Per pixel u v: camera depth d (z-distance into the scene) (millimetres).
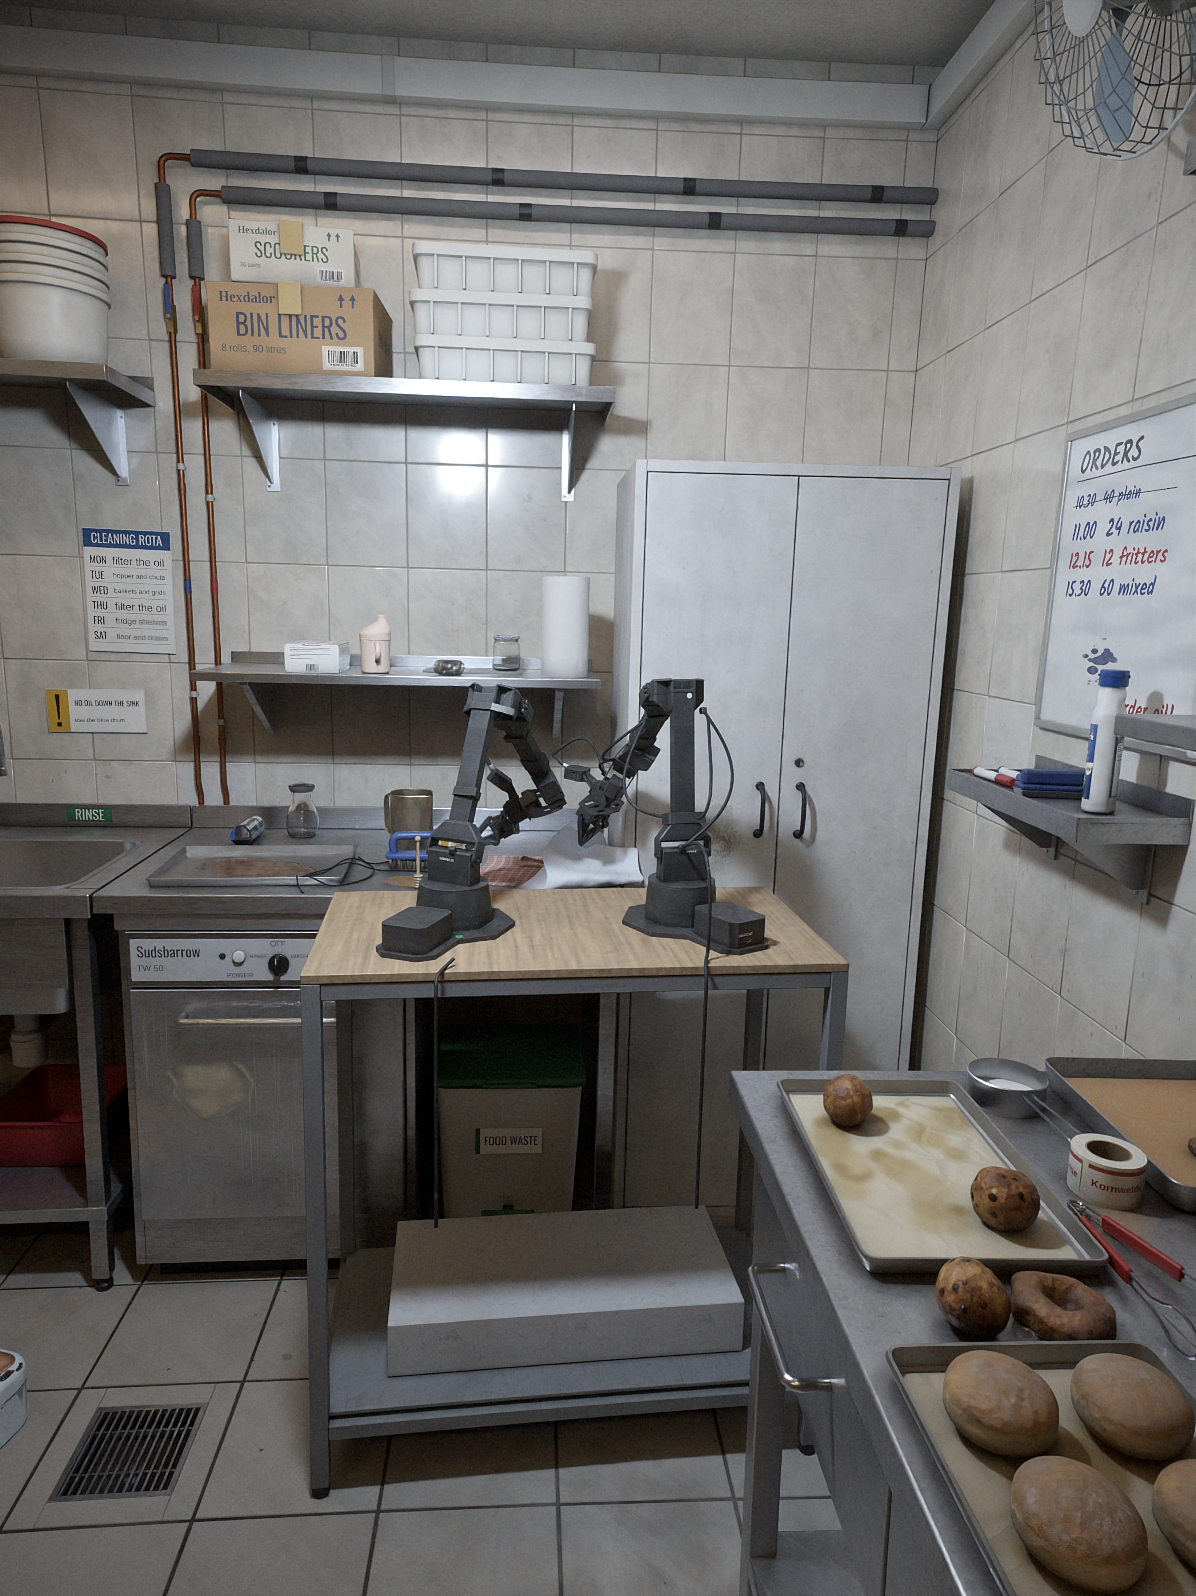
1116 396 1722
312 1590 1606
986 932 2160
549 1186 2364
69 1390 1990
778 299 2546
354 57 2357
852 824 2340
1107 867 1610
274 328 2234
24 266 2189
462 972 1615
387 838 2616
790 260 2531
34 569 2563
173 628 2601
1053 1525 648
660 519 2186
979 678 2207
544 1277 1939
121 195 2420
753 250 2521
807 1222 1018
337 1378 1821
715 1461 1851
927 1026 2467
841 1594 1359
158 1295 2253
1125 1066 1335
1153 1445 729
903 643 2268
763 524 2201
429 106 2422
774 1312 1191
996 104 2194
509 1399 1787
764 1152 1151
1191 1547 654
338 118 2415
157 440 2522
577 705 2706
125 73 2337
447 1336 1823
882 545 2225
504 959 1671
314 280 2249
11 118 2379
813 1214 1031
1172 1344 863
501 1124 2319
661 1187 2485
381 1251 2169
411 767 2711
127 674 2623
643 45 2399
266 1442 1873
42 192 2410
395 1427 1754
